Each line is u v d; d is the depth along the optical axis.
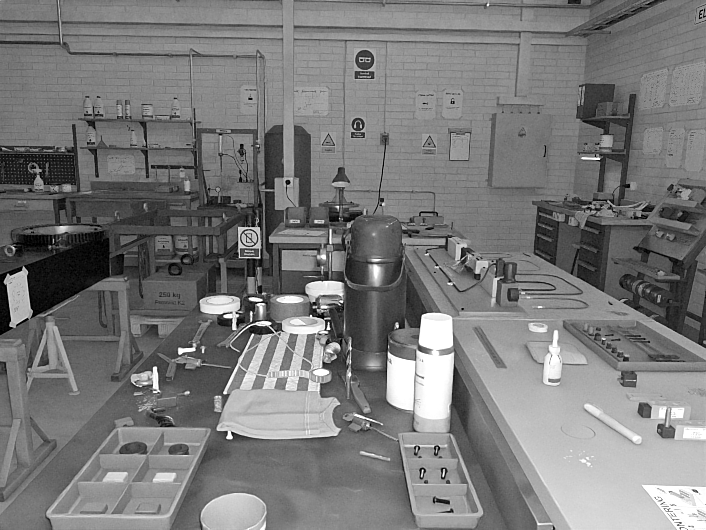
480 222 6.601
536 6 6.018
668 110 4.634
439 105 6.327
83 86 6.225
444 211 6.568
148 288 4.151
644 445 0.985
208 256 6.285
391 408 1.067
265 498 0.785
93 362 3.661
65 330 4.282
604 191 5.756
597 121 5.624
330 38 6.100
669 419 1.007
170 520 0.709
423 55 6.217
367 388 1.154
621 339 1.538
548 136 6.218
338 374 1.224
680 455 0.954
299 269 3.864
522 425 1.051
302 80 6.250
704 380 1.276
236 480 0.826
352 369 1.253
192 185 6.446
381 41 6.173
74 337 3.508
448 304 1.876
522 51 6.153
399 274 1.225
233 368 1.246
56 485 0.805
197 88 6.249
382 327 1.225
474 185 6.513
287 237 3.776
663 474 0.896
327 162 6.434
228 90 6.258
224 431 0.969
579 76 6.287
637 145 5.119
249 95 6.272
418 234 3.868
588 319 1.733
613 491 0.849
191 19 5.982
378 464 0.875
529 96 6.323
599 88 5.403
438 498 0.774
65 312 4.742
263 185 6.475
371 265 1.205
